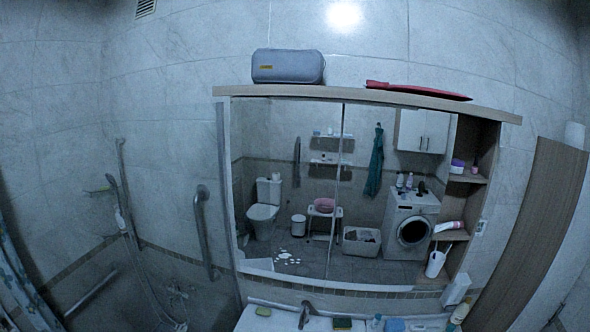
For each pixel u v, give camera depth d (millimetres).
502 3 508
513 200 709
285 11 718
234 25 764
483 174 643
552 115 564
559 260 389
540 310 449
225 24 769
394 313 977
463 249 701
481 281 836
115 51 899
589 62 343
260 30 754
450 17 600
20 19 277
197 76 847
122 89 946
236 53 794
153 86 901
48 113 654
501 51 578
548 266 430
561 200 438
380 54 701
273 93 578
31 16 343
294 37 740
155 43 843
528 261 564
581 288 313
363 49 708
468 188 736
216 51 805
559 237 412
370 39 693
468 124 679
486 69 618
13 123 428
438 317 920
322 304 1037
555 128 572
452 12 591
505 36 553
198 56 824
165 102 909
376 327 929
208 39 797
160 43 839
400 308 962
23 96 465
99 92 991
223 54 804
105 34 886
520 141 646
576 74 447
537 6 438
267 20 739
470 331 799
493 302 714
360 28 689
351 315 1004
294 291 1044
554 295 417
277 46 760
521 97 600
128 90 938
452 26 609
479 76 634
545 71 526
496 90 628
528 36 512
